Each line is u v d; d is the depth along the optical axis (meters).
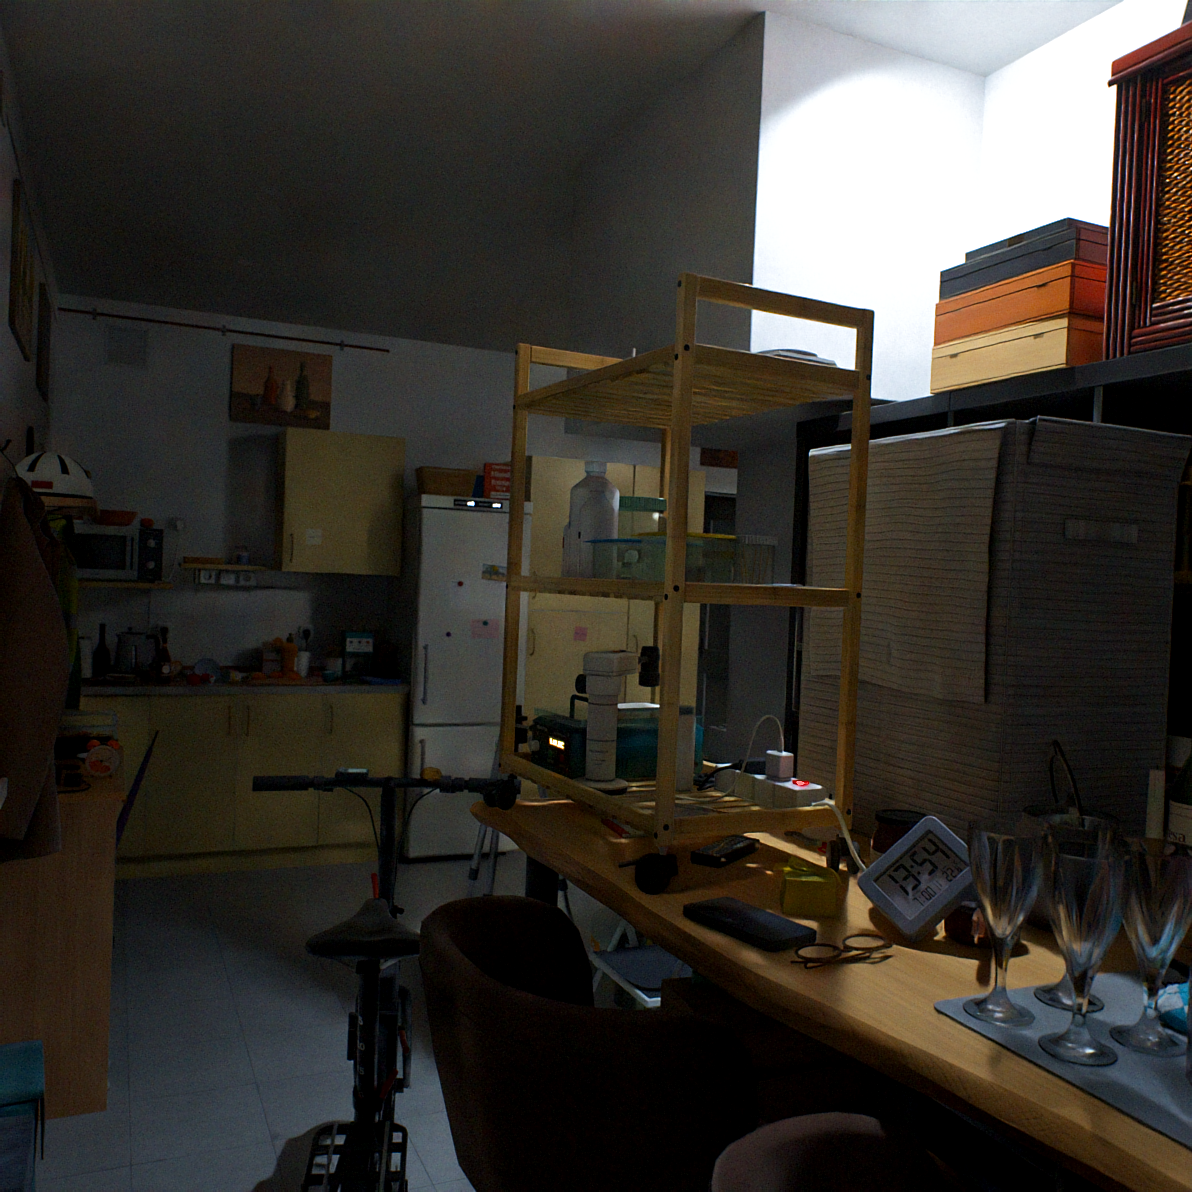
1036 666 1.554
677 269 2.701
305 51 2.640
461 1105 1.273
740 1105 1.209
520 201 3.634
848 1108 1.856
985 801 1.560
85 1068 2.814
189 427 5.423
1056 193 2.415
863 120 2.480
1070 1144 0.839
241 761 5.025
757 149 2.375
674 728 1.430
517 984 1.528
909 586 1.703
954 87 2.588
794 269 2.415
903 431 2.472
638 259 2.908
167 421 5.380
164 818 4.894
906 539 1.724
